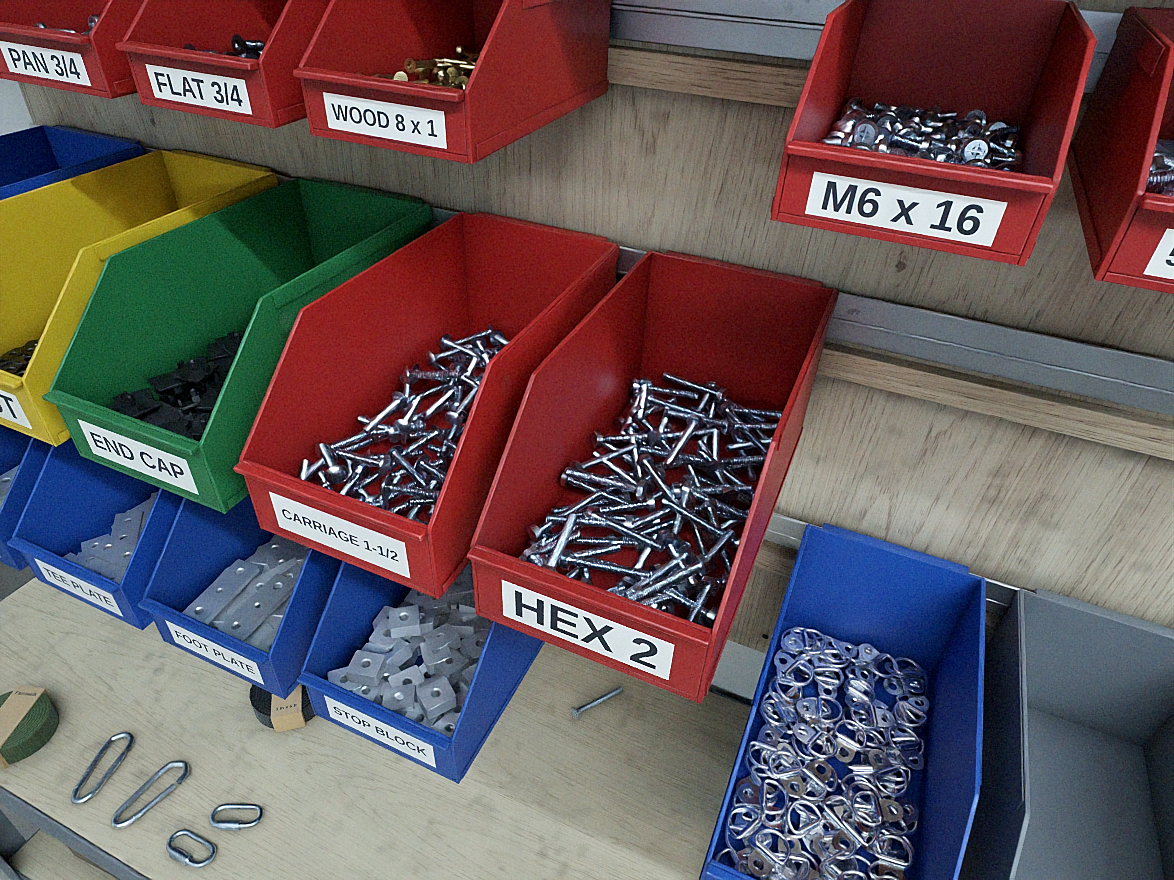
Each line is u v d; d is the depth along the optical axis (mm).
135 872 666
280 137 669
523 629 433
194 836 688
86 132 753
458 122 375
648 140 534
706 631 368
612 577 466
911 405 557
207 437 472
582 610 399
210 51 458
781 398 582
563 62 446
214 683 823
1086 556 563
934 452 569
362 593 633
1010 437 539
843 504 628
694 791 746
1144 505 525
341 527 453
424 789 737
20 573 1540
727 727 805
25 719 753
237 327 648
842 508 631
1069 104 295
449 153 387
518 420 418
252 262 644
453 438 540
